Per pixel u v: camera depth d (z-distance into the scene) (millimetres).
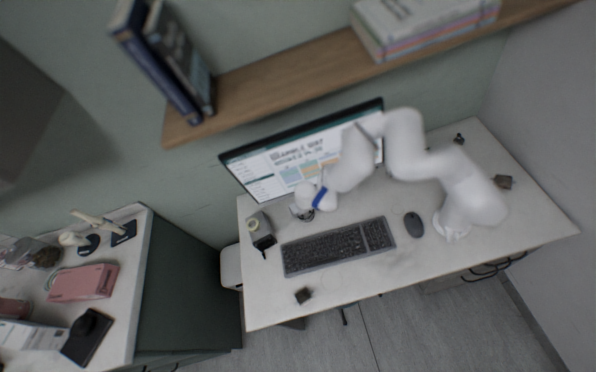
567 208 875
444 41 594
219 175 1119
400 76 912
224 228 1497
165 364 1236
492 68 977
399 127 564
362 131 619
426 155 526
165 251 1213
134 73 706
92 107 756
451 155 532
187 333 1178
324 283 949
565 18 690
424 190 1042
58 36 604
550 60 766
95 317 931
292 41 732
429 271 885
